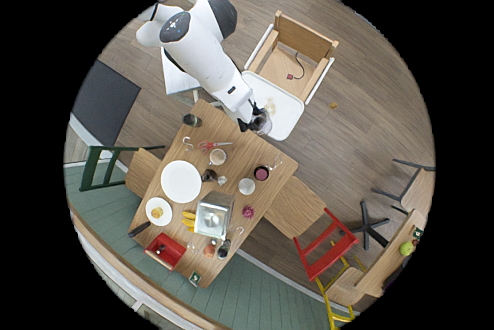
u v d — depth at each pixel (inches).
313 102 62.62
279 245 70.40
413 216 35.55
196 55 10.37
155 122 69.08
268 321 45.18
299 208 49.64
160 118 68.68
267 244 70.82
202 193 39.53
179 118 67.95
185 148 38.64
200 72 11.64
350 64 59.50
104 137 72.18
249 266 65.23
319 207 49.07
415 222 35.63
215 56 11.20
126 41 66.03
